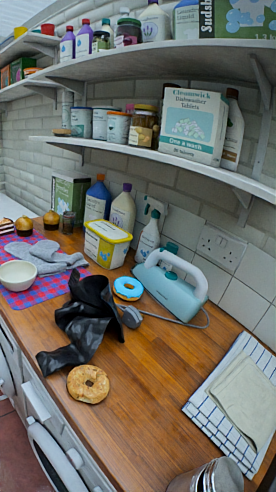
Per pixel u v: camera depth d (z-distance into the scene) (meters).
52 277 0.744
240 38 0.165
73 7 0.582
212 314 0.590
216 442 0.296
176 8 0.262
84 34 0.561
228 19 0.156
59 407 0.429
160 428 0.353
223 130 0.355
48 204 1.413
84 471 0.423
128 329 0.563
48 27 0.691
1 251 0.883
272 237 0.407
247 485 0.208
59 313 0.546
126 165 0.796
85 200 0.946
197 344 0.507
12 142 1.579
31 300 0.656
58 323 0.562
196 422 0.341
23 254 0.851
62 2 0.609
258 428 0.269
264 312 0.465
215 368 0.422
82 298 0.562
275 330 0.435
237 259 0.496
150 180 0.726
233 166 0.406
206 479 0.187
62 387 0.442
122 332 0.525
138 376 0.452
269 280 0.437
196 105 0.349
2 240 0.958
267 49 0.131
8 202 1.576
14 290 0.667
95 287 0.586
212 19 0.180
